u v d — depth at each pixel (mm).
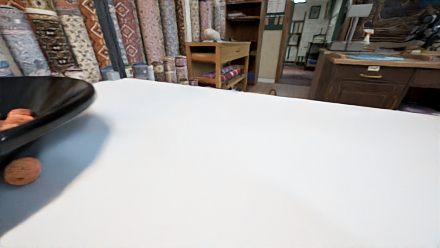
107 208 143
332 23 5080
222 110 344
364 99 1292
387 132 265
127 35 1211
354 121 301
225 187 164
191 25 1949
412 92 1622
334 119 308
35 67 830
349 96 1324
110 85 522
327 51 1796
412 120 306
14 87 283
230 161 200
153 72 1330
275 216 138
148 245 118
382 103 1262
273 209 143
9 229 127
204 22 2109
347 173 183
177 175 179
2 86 281
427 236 124
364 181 173
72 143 232
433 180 175
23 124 131
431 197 156
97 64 1059
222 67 2731
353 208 145
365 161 201
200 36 2202
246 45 2470
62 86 280
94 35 1038
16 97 276
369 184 169
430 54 1502
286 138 247
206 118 308
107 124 284
